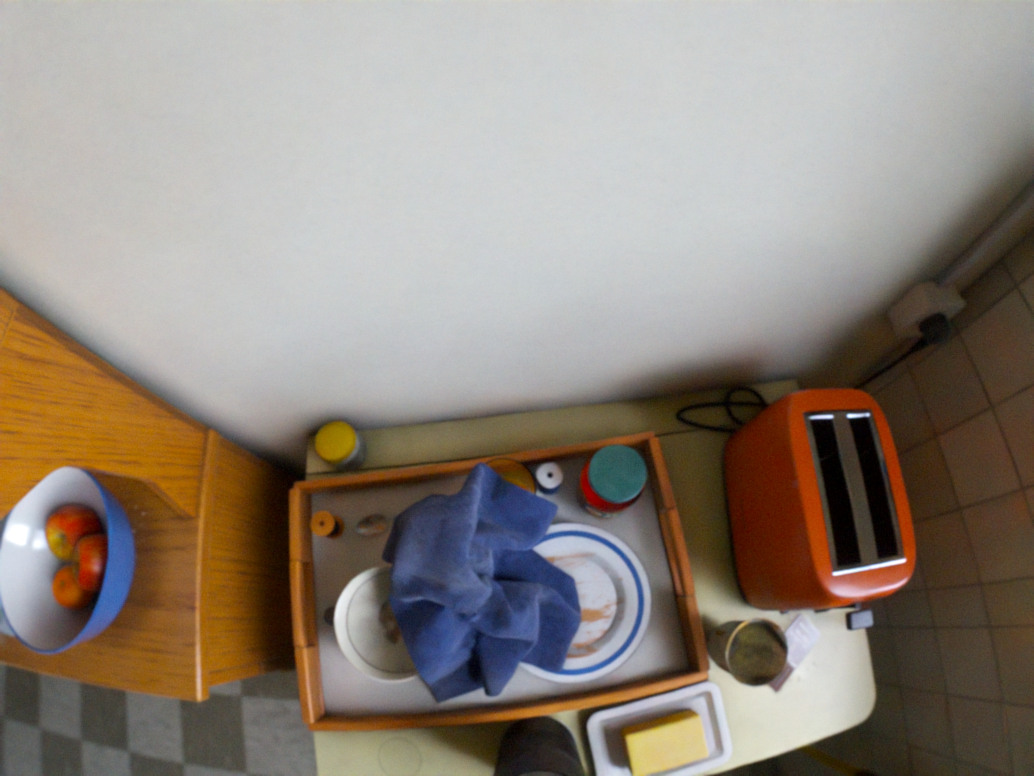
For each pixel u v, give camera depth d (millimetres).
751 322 515
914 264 424
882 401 686
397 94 227
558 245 365
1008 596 416
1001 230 348
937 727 501
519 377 579
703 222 353
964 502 509
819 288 458
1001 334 433
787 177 309
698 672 481
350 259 347
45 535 408
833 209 343
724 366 623
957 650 493
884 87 229
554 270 395
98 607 361
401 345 475
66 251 264
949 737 472
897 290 474
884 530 432
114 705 1046
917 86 224
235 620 544
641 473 506
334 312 406
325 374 509
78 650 423
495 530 464
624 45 213
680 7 192
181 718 1056
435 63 214
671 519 545
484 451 661
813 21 193
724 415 678
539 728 452
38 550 428
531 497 495
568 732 478
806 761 872
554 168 293
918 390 599
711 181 312
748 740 483
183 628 449
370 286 381
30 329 285
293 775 1012
